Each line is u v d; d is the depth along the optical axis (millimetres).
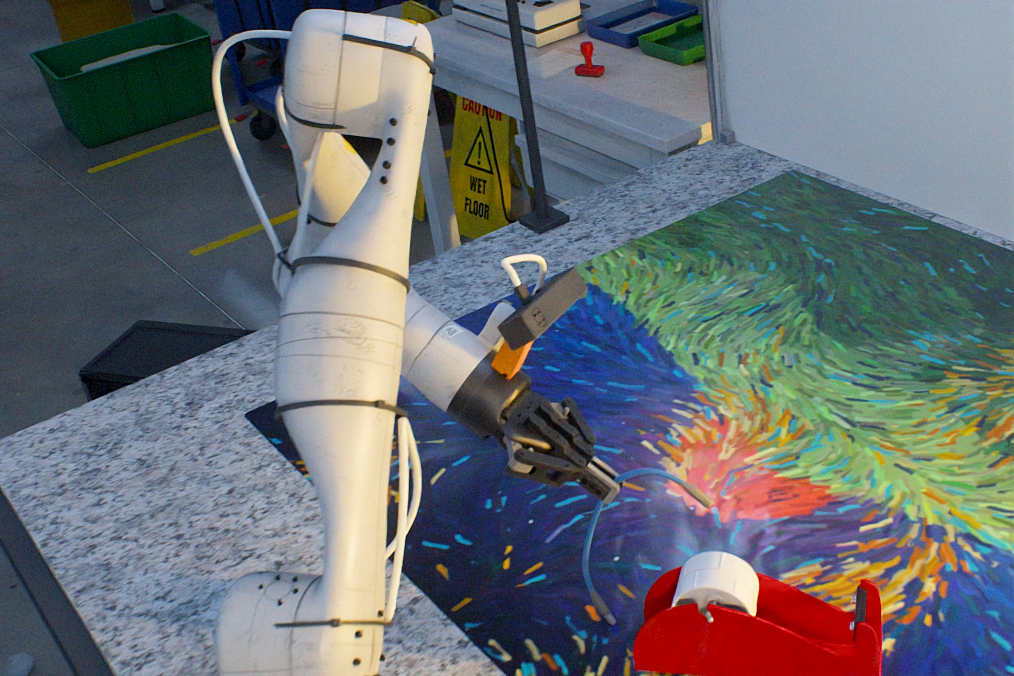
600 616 1400
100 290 4223
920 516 1462
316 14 1034
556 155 2742
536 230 2180
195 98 5454
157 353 2808
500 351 1278
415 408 1788
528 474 1264
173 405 1884
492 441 1698
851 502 1499
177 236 4492
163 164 5074
